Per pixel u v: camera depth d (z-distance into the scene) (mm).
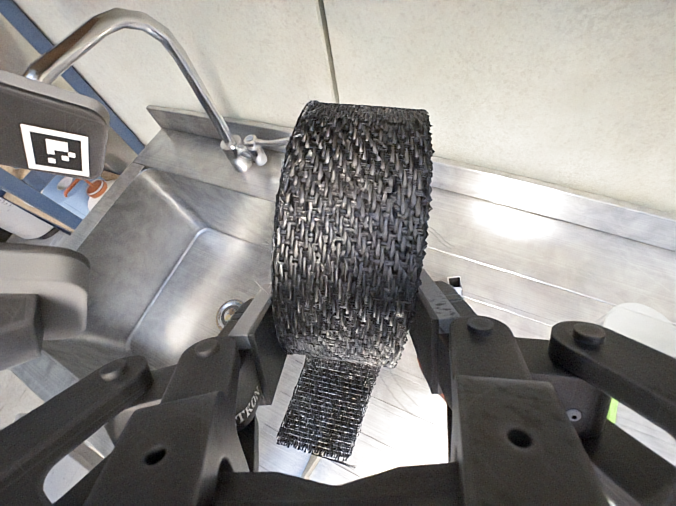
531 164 391
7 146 63
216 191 596
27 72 252
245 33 395
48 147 67
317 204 68
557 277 392
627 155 320
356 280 70
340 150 73
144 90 613
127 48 514
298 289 72
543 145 359
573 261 398
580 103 297
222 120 485
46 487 416
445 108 375
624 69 254
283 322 79
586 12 232
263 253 781
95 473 56
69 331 53
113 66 579
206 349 59
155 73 548
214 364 57
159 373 63
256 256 780
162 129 689
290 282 72
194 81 414
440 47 312
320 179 69
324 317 75
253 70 449
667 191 332
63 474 422
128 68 566
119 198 609
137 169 637
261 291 94
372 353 83
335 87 430
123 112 739
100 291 630
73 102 63
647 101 266
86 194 940
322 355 91
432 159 441
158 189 684
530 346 58
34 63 254
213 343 61
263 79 458
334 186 68
